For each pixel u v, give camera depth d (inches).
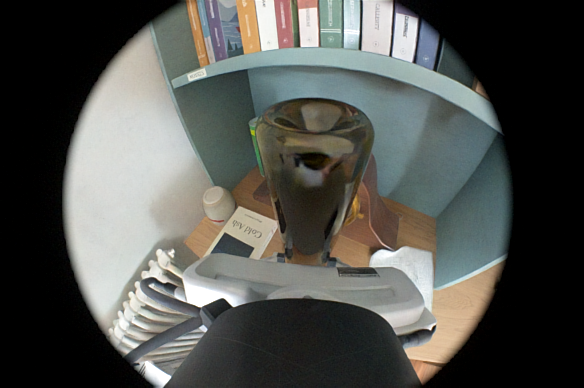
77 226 6.20
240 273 4.74
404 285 3.84
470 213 7.80
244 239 13.63
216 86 11.16
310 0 3.52
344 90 10.90
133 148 10.65
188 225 21.07
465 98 2.14
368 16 3.14
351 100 11.28
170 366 8.04
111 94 6.23
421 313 2.75
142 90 8.84
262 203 17.45
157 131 12.49
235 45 7.44
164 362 8.37
